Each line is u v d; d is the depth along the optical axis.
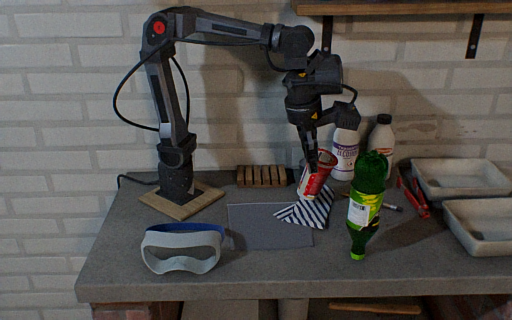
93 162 1.243
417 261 0.908
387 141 1.144
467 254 0.926
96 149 1.226
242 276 0.873
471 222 1.021
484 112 1.201
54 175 1.257
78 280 0.867
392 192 1.146
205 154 1.238
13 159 1.232
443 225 1.017
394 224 1.022
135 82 1.144
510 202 1.031
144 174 1.242
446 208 0.996
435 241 0.965
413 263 0.902
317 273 0.878
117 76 1.134
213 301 1.318
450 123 1.212
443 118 1.207
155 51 0.902
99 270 0.892
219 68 1.132
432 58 1.132
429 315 1.351
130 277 0.873
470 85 1.166
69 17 1.068
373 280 0.863
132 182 1.203
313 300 1.410
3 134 1.198
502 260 0.908
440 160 1.210
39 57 1.109
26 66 1.118
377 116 1.147
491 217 1.037
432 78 1.155
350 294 0.877
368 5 0.949
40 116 1.177
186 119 1.092
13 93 1.149
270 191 1.155
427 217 1.046
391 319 1.338
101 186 1.277
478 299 1.074
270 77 1.144
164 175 1.099
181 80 1.143
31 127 1.193
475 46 1.118
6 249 1.367
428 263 0.902
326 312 1.365
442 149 1.248
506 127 1.221
